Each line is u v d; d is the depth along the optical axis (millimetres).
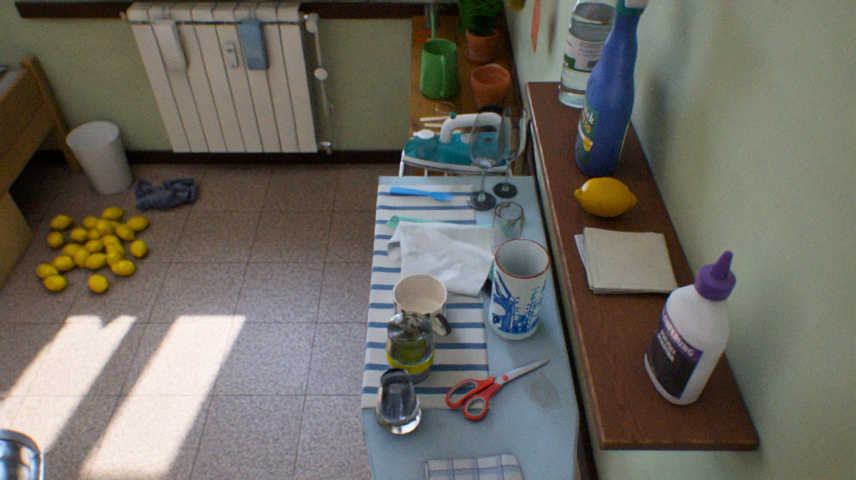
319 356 2295
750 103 619
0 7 2563
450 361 1209
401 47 2670
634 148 919
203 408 2150
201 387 2207
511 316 1199
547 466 1063
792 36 550
